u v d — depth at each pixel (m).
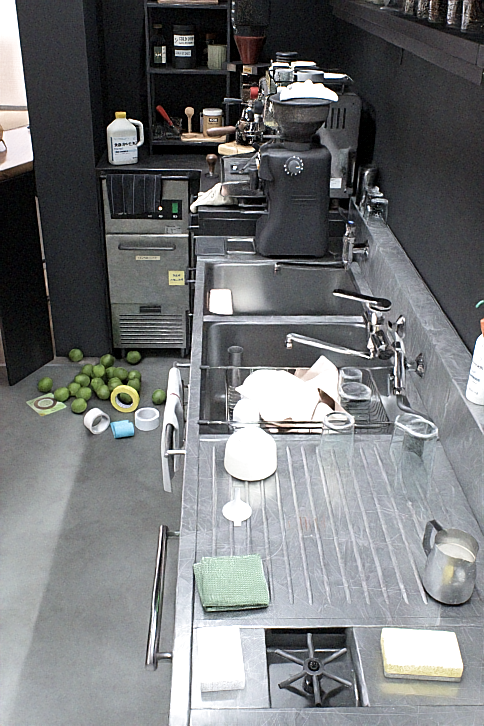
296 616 1.101
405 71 2.066
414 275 1.902
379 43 2.394
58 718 1.863
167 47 3.349
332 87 2.448
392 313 1.921
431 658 0.997
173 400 1.789
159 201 3.034
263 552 1.218
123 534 2.460
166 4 2.940
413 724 0.945
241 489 1.361
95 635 2.093
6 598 2.205
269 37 3.342
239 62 2.995
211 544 1.231
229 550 1.220
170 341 3.467
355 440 1.507
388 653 1.003
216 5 2.947
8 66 3.875
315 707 1.013
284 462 1.437
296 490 1.358
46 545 2.406
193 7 2.948
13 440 2.919
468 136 1.551
